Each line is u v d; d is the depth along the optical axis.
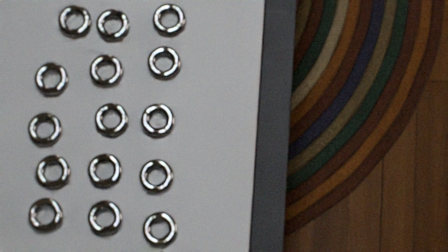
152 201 0.909
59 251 0.898
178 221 0.905
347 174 1.710
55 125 0.918
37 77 0.929
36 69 0.940
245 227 0.903
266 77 0.940
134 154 0.920
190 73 0.938
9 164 0.918
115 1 0.956
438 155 1.723
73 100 0.932
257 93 0.934
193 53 0.943
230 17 0.952
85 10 0.945
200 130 0.925
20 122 0.927
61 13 0.945
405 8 1.782
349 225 1.694
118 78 0.930
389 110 1.737
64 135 0.924
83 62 0.941
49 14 0.953
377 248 1.684
